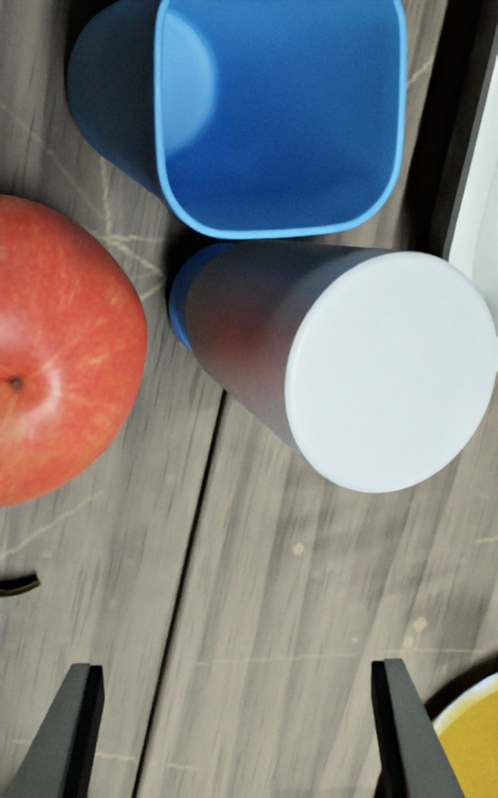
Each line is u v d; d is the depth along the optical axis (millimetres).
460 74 412
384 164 300
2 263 295
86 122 338
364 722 472
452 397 311
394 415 305
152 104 270
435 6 401
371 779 481
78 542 400
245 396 324
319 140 325
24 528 391
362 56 304
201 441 409
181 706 435
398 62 291
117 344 313
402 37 289
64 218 321
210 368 352
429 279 299
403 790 169
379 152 302
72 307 302
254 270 330
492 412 456
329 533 441
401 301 297
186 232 387
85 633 411
